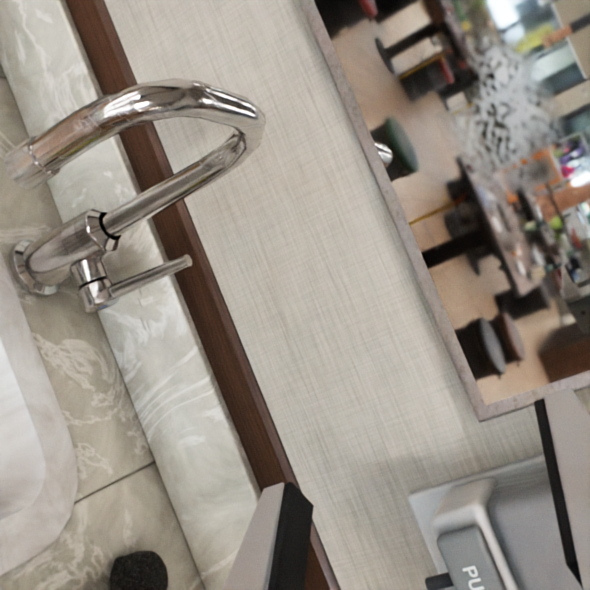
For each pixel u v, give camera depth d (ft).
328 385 2.049
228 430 2.127
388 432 1.990
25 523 1.745
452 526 1.654
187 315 2.167
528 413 1.836
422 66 1.796
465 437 1.906
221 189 2.126
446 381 1.913
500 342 1.784
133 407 2.258
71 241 1.969
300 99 2.001
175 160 2.179
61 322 2.130
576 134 1.671
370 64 1.848
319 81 1.974
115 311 2.247
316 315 2.043
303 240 2.037
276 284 2.084
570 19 1.653
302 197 2.026
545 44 1.679
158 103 1.290
